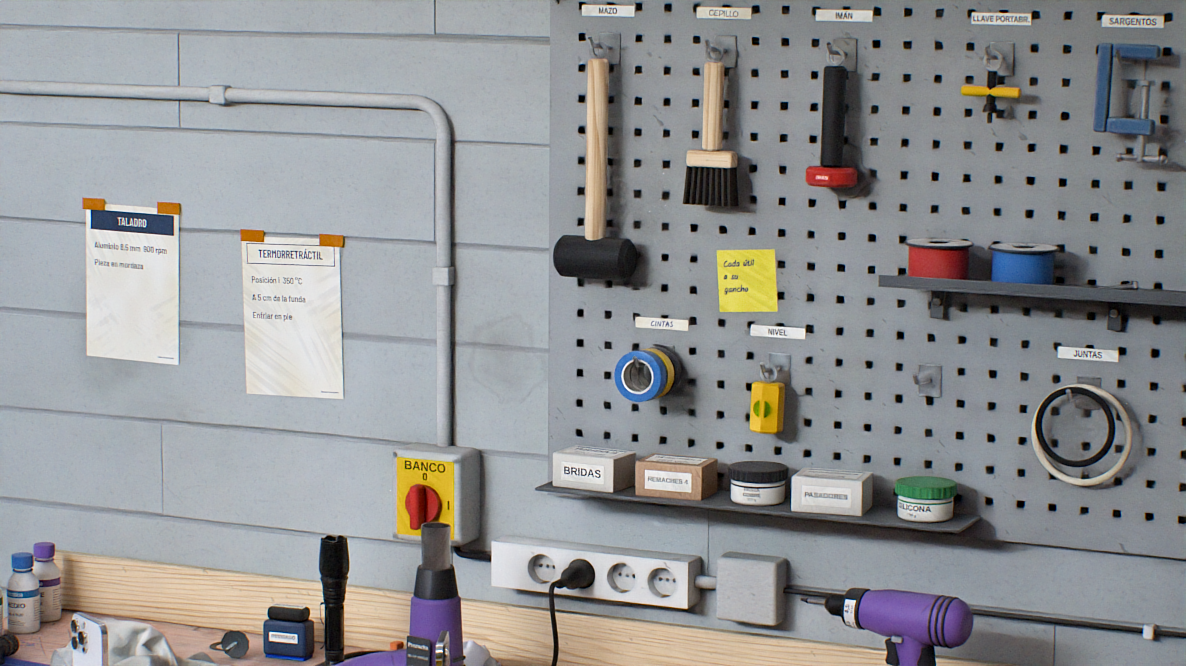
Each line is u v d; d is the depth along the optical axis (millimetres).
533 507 3548
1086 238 3184
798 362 3353
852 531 3369
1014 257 3126
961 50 3217
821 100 3297
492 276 3530
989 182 3224
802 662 3397
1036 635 3289
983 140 3220
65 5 3748
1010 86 3198
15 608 3713
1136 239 3160
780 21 3306
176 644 3673
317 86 3600
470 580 3601
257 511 3724
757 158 3341
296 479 3692
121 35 3716
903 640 3131
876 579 3364
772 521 3411
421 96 3522
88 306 3794
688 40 3358
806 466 3366
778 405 3323
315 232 3631
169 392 3759
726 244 3372
